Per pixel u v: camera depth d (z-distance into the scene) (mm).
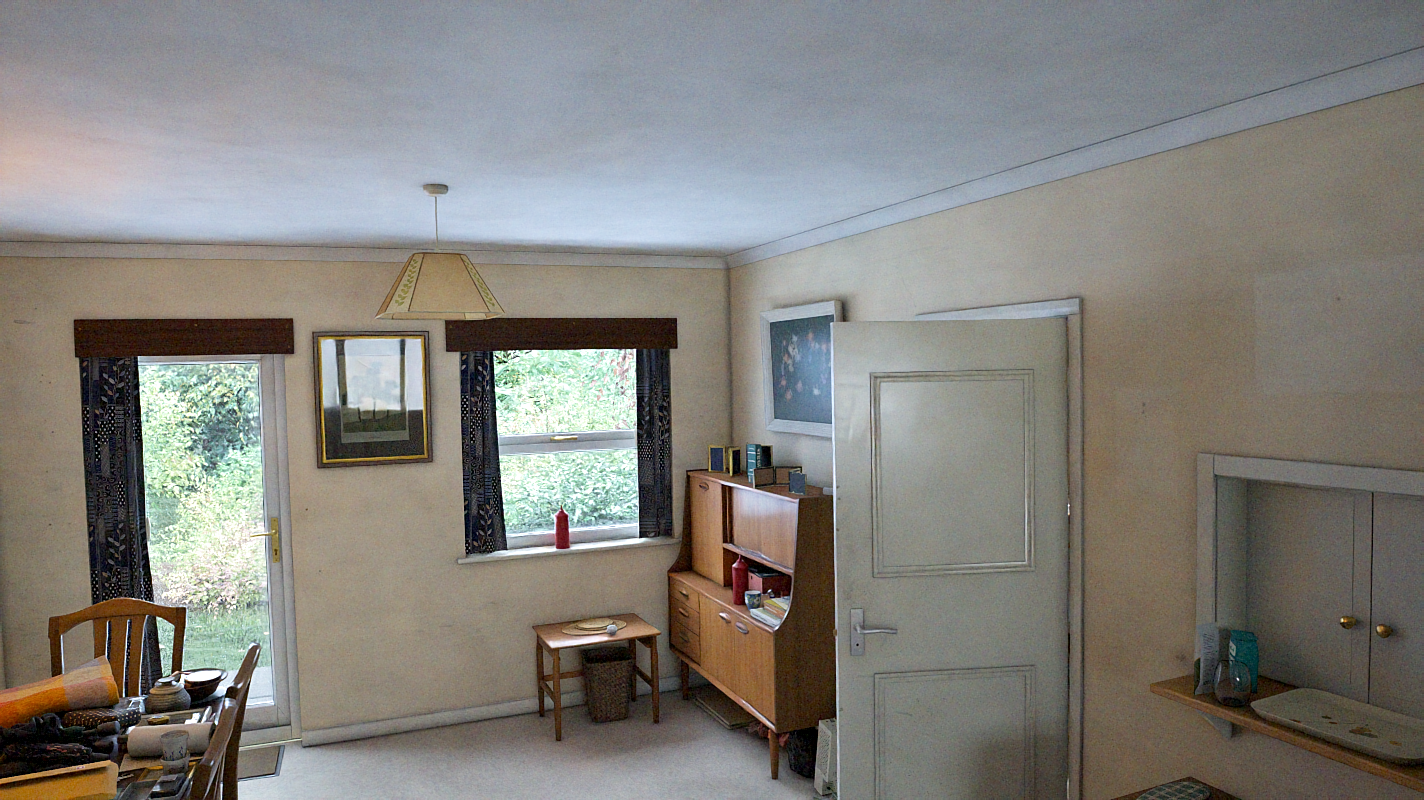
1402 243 1980
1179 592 2567
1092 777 2888
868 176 3155
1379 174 2019
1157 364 2615
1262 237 2295
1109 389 2784
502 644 4944
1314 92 2123
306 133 2412
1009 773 2973
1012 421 2933
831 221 4117
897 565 2925
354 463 4612
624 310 5164
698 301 5335
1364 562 2207
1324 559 2301
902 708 2942
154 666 4382
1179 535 2563
